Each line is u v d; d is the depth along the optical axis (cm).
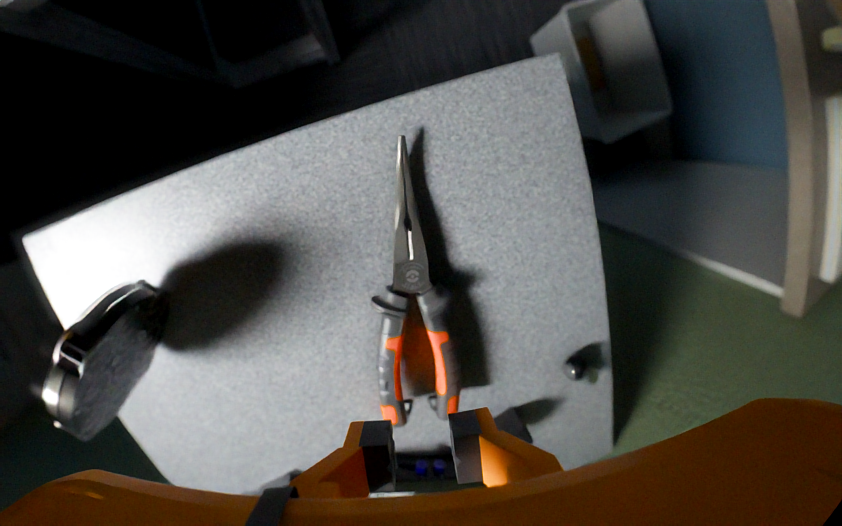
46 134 100.6
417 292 22.4
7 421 58.7
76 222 21.1
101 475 5.6
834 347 24.1
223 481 25.7
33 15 27.0
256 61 91.2
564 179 23.8
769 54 61.3
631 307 51.7
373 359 24.7
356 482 7.9
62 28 31.6
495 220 23.8
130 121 103.7
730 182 73.8
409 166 21.6
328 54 92.5
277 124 108.7
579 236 24.6
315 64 106.9
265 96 107.0
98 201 106.5
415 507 5.1
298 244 22.8
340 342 24.2
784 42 26.4
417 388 25.4
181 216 21.8
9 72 94.8
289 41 90.4
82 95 100.3
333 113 109.8
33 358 75.2
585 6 88.3
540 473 6.1
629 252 68.1
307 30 87.1
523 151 23.2
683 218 68.3
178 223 21.9
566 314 25.6
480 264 24.2
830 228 28.1
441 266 23.9
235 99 106.2
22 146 99.9
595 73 113.4
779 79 60.7
